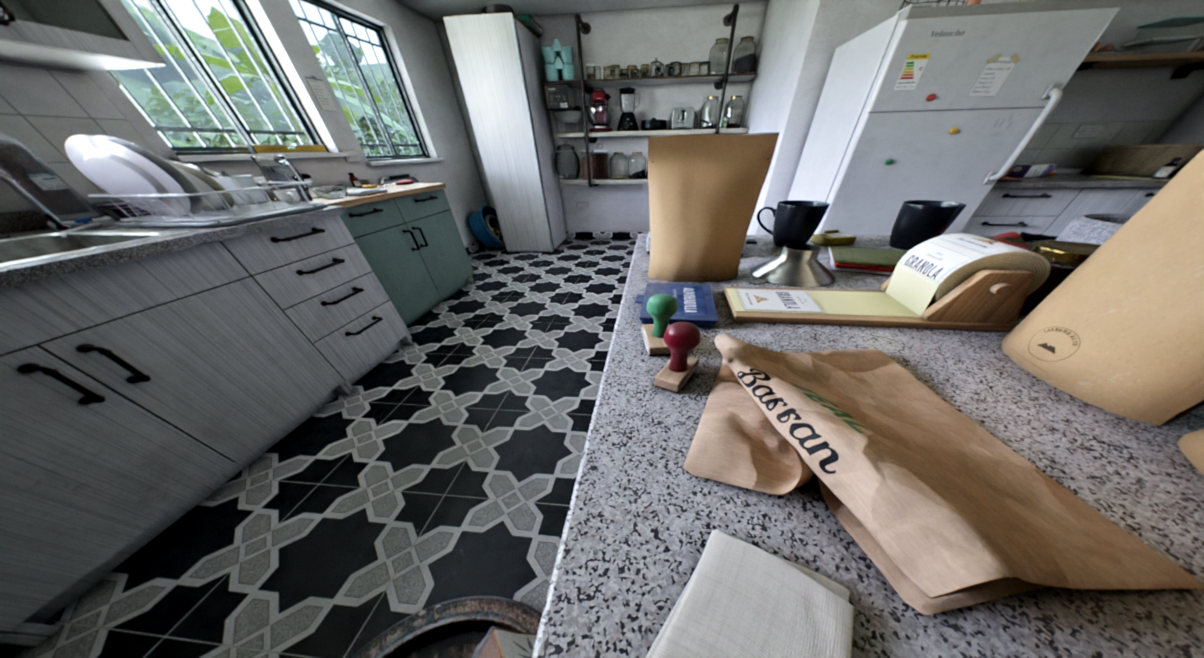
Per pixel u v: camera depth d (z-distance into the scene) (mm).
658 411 264
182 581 833
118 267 795
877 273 524
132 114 1182
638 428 248
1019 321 382
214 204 1081
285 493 1044
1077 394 267
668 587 159
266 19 1565
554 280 2674
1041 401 265
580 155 3269
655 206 454
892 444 190
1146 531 177
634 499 199
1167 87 1694
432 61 2688
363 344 1489
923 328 372
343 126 1968
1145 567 157
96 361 771
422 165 2643
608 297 2351
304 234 1168
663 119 2838
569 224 3768
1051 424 244
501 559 864
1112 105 1760
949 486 163
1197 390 222
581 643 141
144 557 885
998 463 212
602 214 3652
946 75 1294
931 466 180
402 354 1744
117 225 1033
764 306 402
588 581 162
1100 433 236
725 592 151
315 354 1277
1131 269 241
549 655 138
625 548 175
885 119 1405
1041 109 1336
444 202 2190
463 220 3248
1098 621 145
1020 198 1645
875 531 155
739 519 187
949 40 1229
